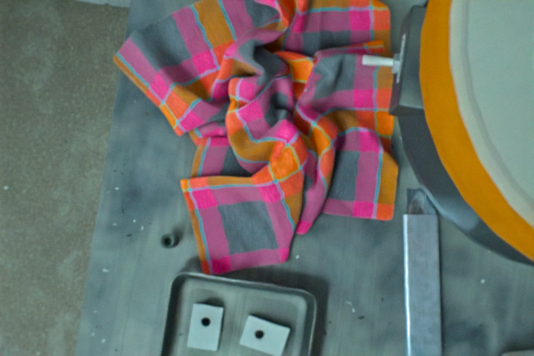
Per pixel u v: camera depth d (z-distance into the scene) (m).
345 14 0.715
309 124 0.695
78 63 1.607
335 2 0.713
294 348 0.708
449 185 0.663
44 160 1.599
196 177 0.714
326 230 0.715
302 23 0.705
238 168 0.714
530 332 0.712
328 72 0.692
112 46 1.608
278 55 0.703
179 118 0.705
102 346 0.710
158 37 0.719
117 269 0.713
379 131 0.713
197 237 0.713
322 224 0.715
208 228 0.713
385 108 0.718
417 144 0.675
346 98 0.717
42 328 1.585
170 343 0.704
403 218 0.716
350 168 0.710
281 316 0.710
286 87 0.703
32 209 1.594
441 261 0.714
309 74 0.697
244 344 0.701
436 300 0.707
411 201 0.713
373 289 0.713
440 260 0.714
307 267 0.714
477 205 0.524
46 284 1.588
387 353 0.711
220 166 0.715
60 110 1.603
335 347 0.711
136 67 0.717
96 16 1.611
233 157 0.715
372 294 0.713
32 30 1.609
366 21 0.717
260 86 0.680
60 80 1.605
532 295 0.713
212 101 0.716
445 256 0.714
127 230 0.715
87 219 1.594
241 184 0.690
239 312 0.710
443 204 0.682
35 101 1.603
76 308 1.587
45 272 1.589
